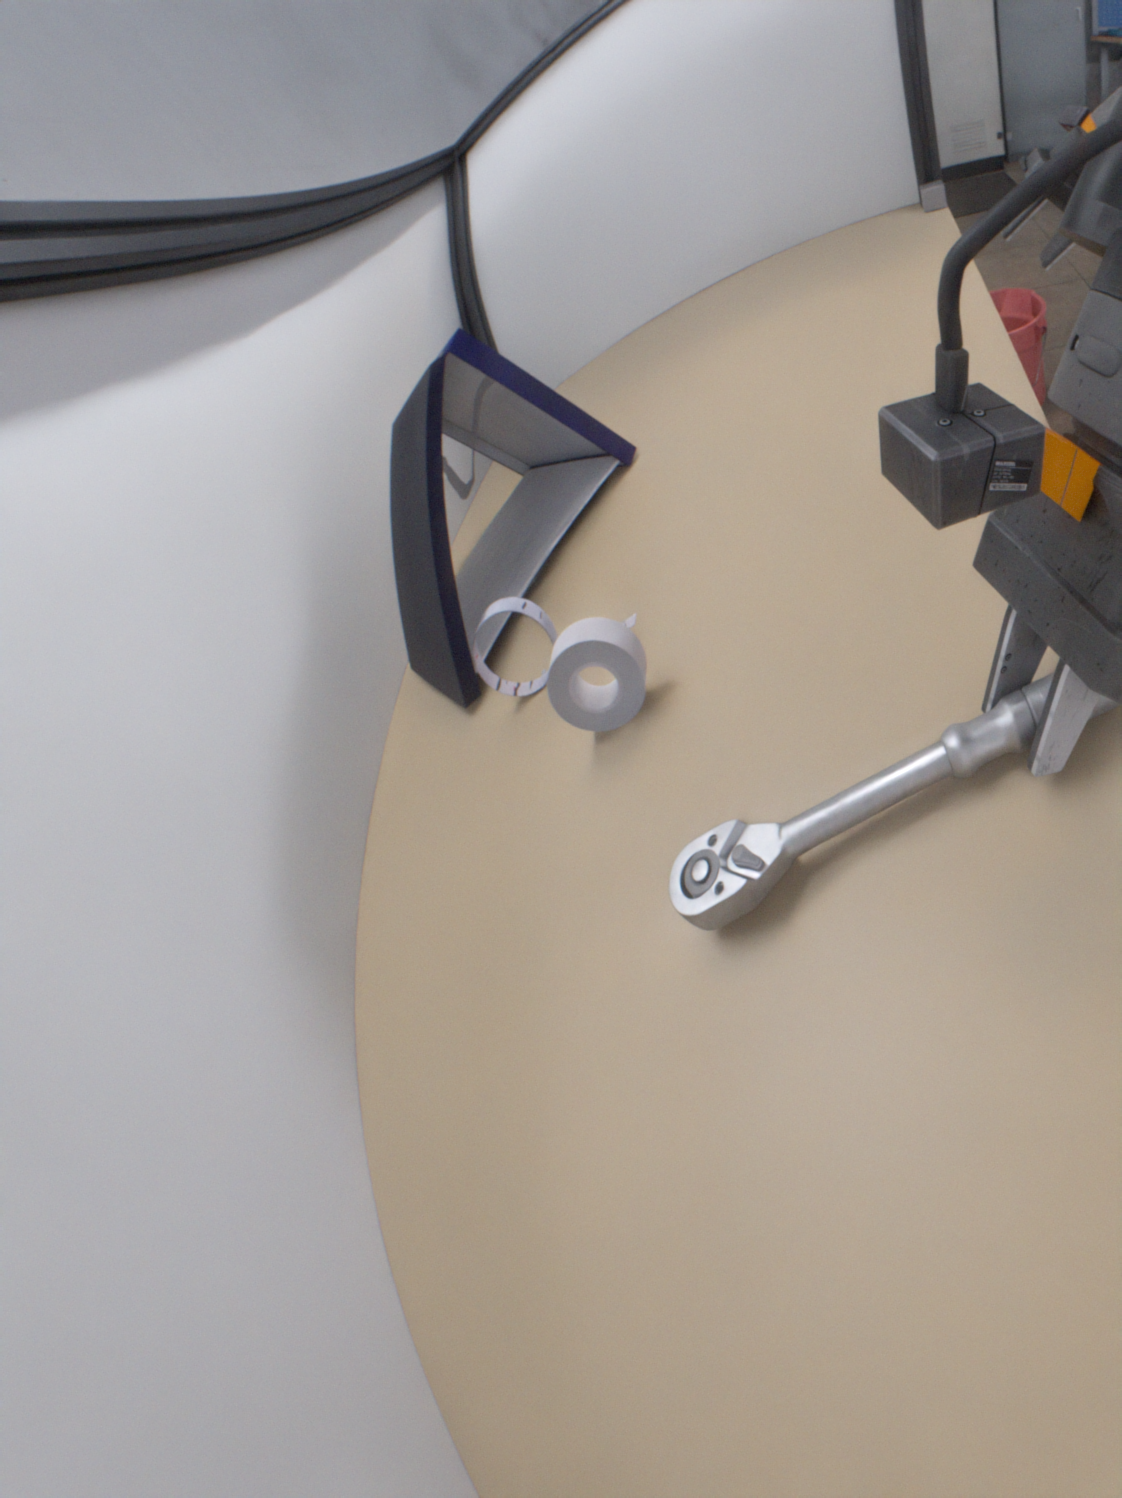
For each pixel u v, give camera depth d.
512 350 0.522
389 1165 0.177
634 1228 0.218
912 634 0.356
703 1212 0.226
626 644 0.304
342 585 0.201
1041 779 0.315
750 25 0.347
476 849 0.299
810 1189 0.234
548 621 0.329
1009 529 0.261
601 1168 0.227
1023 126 2.801
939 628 0.357
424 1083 0.223
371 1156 0.167
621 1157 0.231
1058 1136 0.247
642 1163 0.232
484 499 0.524
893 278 0.597
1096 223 0.189
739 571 0.388
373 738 0.325
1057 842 0.301
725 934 0.281
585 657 0.286
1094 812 0.308
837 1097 0.252
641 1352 0.191
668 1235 0.219
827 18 0.414
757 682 0.345
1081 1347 0.212
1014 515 0.258
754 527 0.407
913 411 0.173
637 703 0.333
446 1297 0.153
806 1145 0.242
